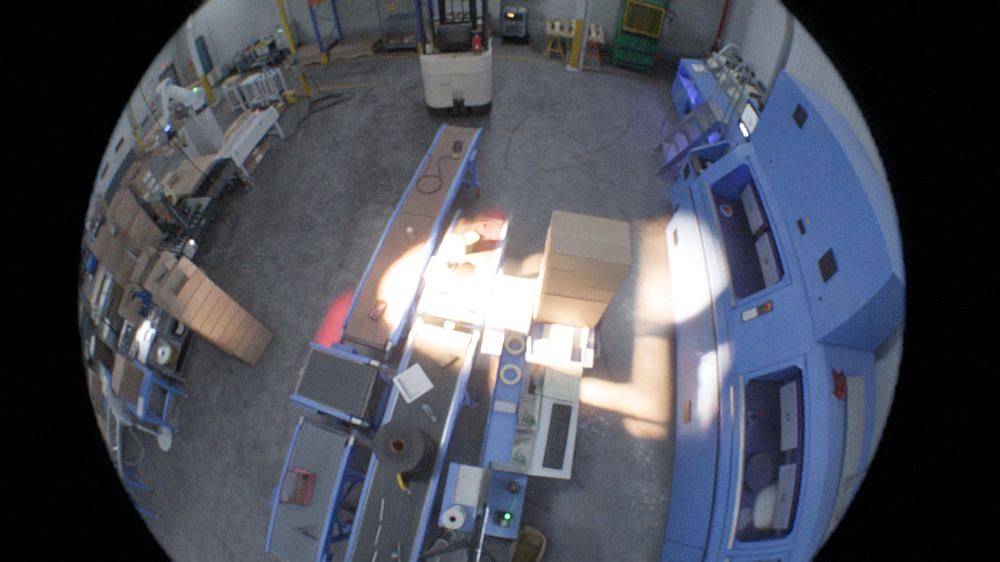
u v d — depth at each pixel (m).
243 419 3.143
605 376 3.402
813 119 1.542
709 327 2.762
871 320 1.259
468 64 4.345
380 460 1.909
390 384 3.202
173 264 2.325
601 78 6.073
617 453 3.046
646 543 2.604
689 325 3.179
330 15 6.475
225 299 2.736
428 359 2.614
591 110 5.462
